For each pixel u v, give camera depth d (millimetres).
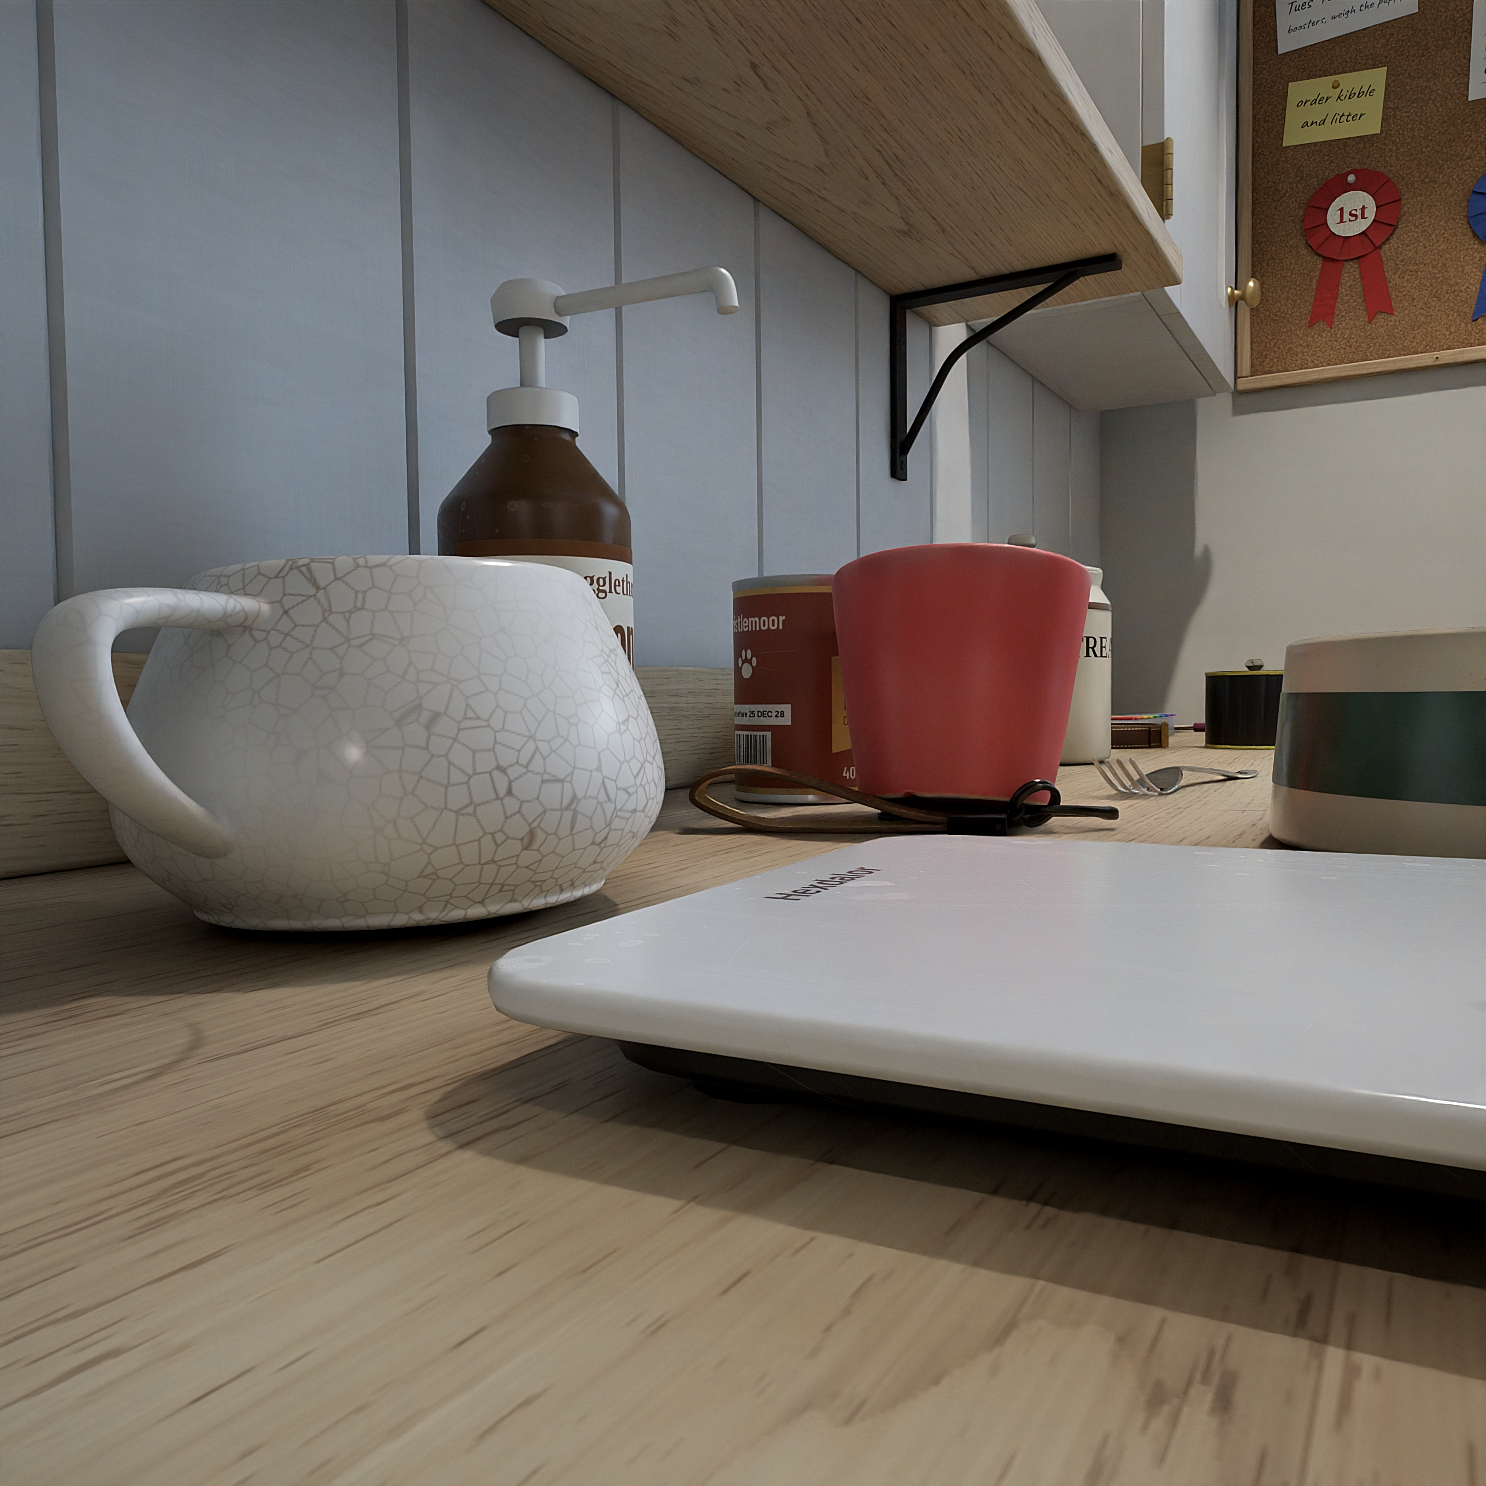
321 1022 196
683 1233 118
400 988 219
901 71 616
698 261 716
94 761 211
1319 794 374
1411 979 143
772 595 570
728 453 749
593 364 628
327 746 233
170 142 418
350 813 232
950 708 449
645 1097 158
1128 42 1035
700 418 720
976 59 606
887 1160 135
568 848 258
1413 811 340
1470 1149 100
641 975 150
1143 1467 81
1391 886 210
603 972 152
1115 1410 88
